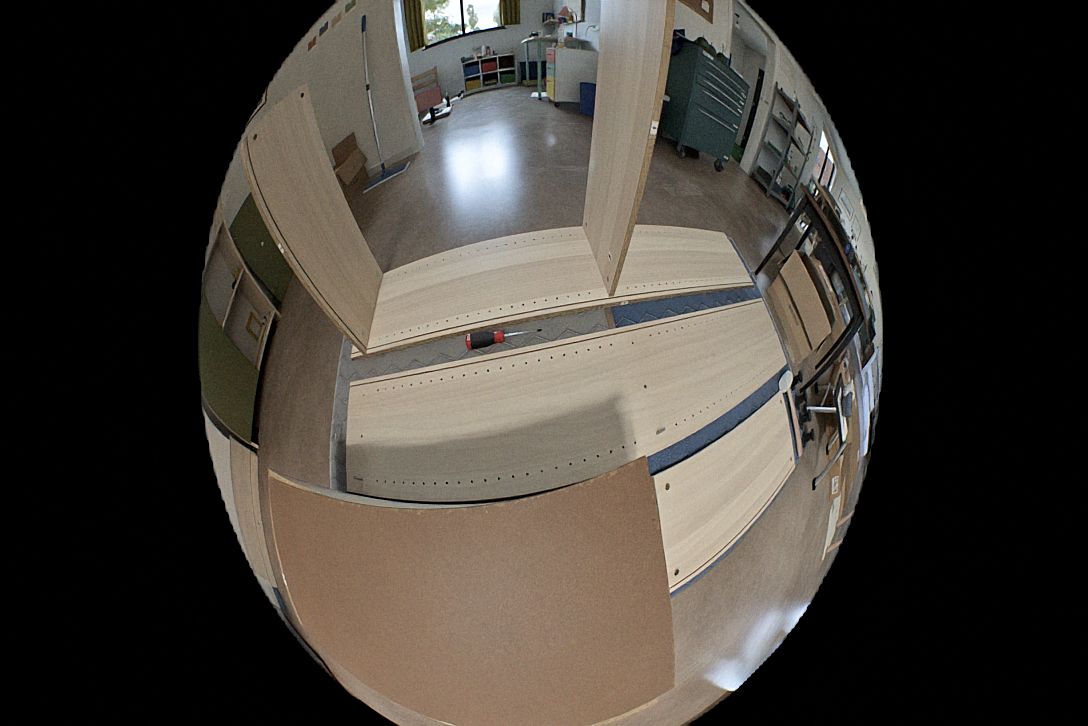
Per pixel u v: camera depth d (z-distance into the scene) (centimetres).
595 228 65.1
